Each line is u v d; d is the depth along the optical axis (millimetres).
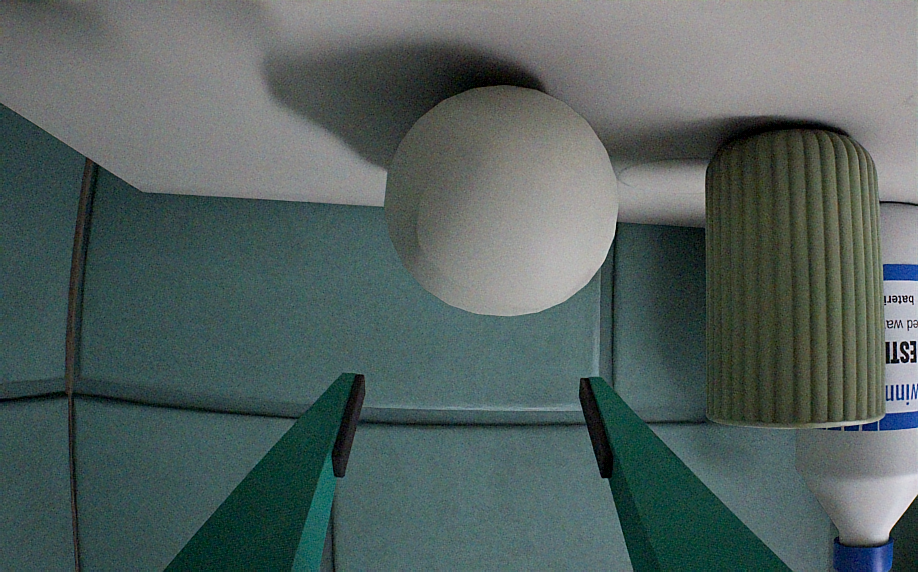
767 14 172
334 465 112
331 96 227
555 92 230
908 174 330
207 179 341
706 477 478
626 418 136
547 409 453
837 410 229
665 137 280
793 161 245
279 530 85
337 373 412
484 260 176
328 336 414
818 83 218
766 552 96
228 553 77
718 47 193
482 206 171
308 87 217
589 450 455
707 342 268
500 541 425
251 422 386
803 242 239
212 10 156
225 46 179
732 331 249
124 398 361
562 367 459
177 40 170
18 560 259
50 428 311
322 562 388
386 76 212
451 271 179
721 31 183
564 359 461
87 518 330
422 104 239
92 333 357
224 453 376
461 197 171
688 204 410
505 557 424
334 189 372
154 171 319
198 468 368
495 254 175
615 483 122
